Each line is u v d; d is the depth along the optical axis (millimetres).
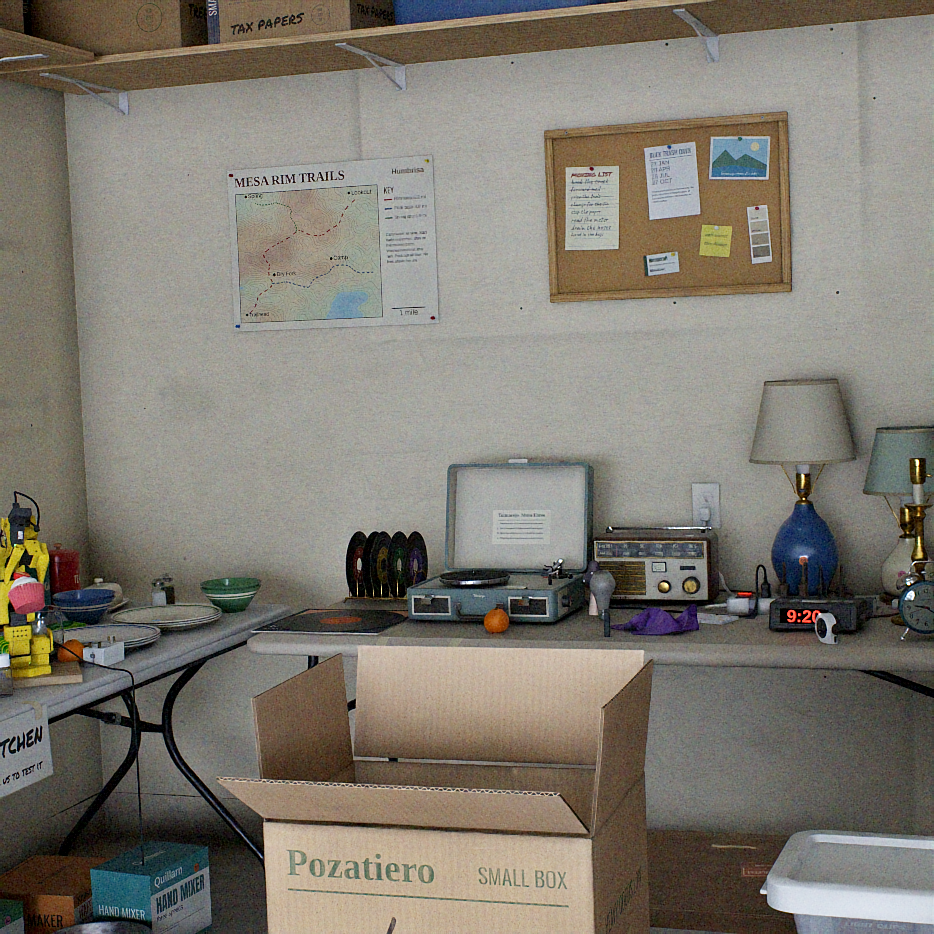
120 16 4361
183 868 4093
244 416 4806
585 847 1593
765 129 4263
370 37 4133
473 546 4340
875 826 4330
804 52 4226
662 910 2148
